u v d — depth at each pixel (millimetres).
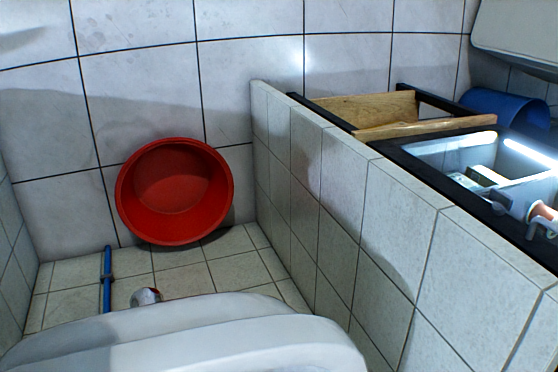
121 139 1011
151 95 987
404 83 1217
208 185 1153
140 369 313
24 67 843
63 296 955
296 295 958
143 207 1102
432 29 1173
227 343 344
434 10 1144
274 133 932
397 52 1169
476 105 1253
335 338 382
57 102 910
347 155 605
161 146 1054
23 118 894
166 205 1138
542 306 296
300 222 869
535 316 304
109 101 956
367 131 781
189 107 1037
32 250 1029
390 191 508
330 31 1069
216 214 1110
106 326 390
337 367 391
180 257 1108
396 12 1106
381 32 1123
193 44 965
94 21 857
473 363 391
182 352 331
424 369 487
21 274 906
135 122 1004
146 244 1168
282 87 1100
